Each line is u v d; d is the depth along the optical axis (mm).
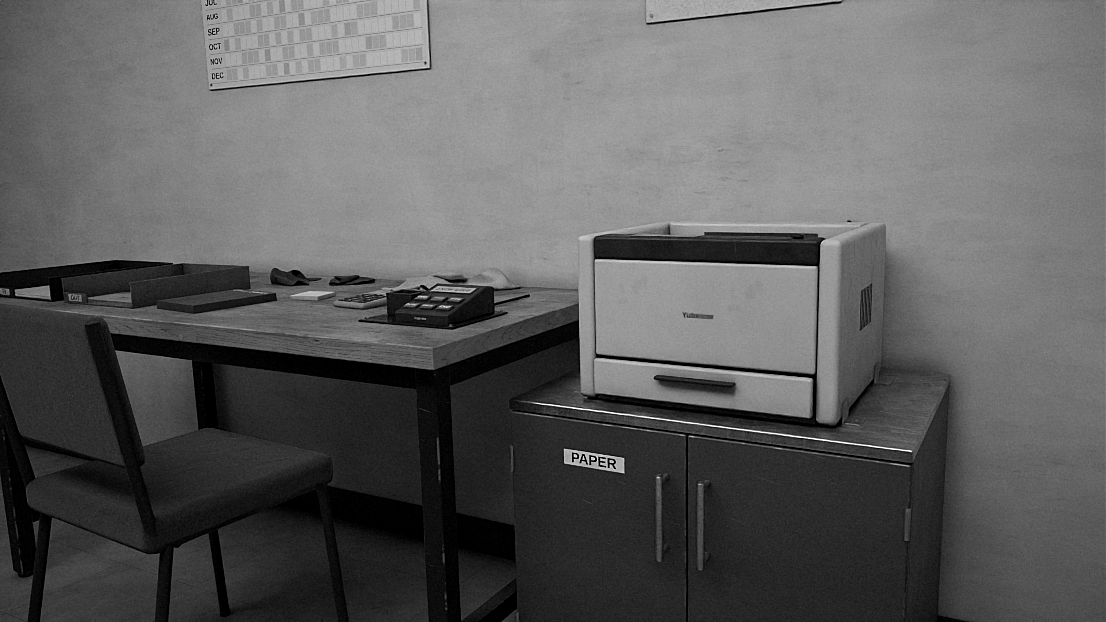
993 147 1621
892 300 1752
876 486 1294
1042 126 1577
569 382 1714
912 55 1664
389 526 2536
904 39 1667
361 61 2318
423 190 2291
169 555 1476
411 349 1464
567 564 1595
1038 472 1670
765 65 1803
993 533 1727
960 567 1769
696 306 1446
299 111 2464
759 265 1384
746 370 1594
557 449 1566
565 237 2102
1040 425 1655
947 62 1637
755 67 1814
